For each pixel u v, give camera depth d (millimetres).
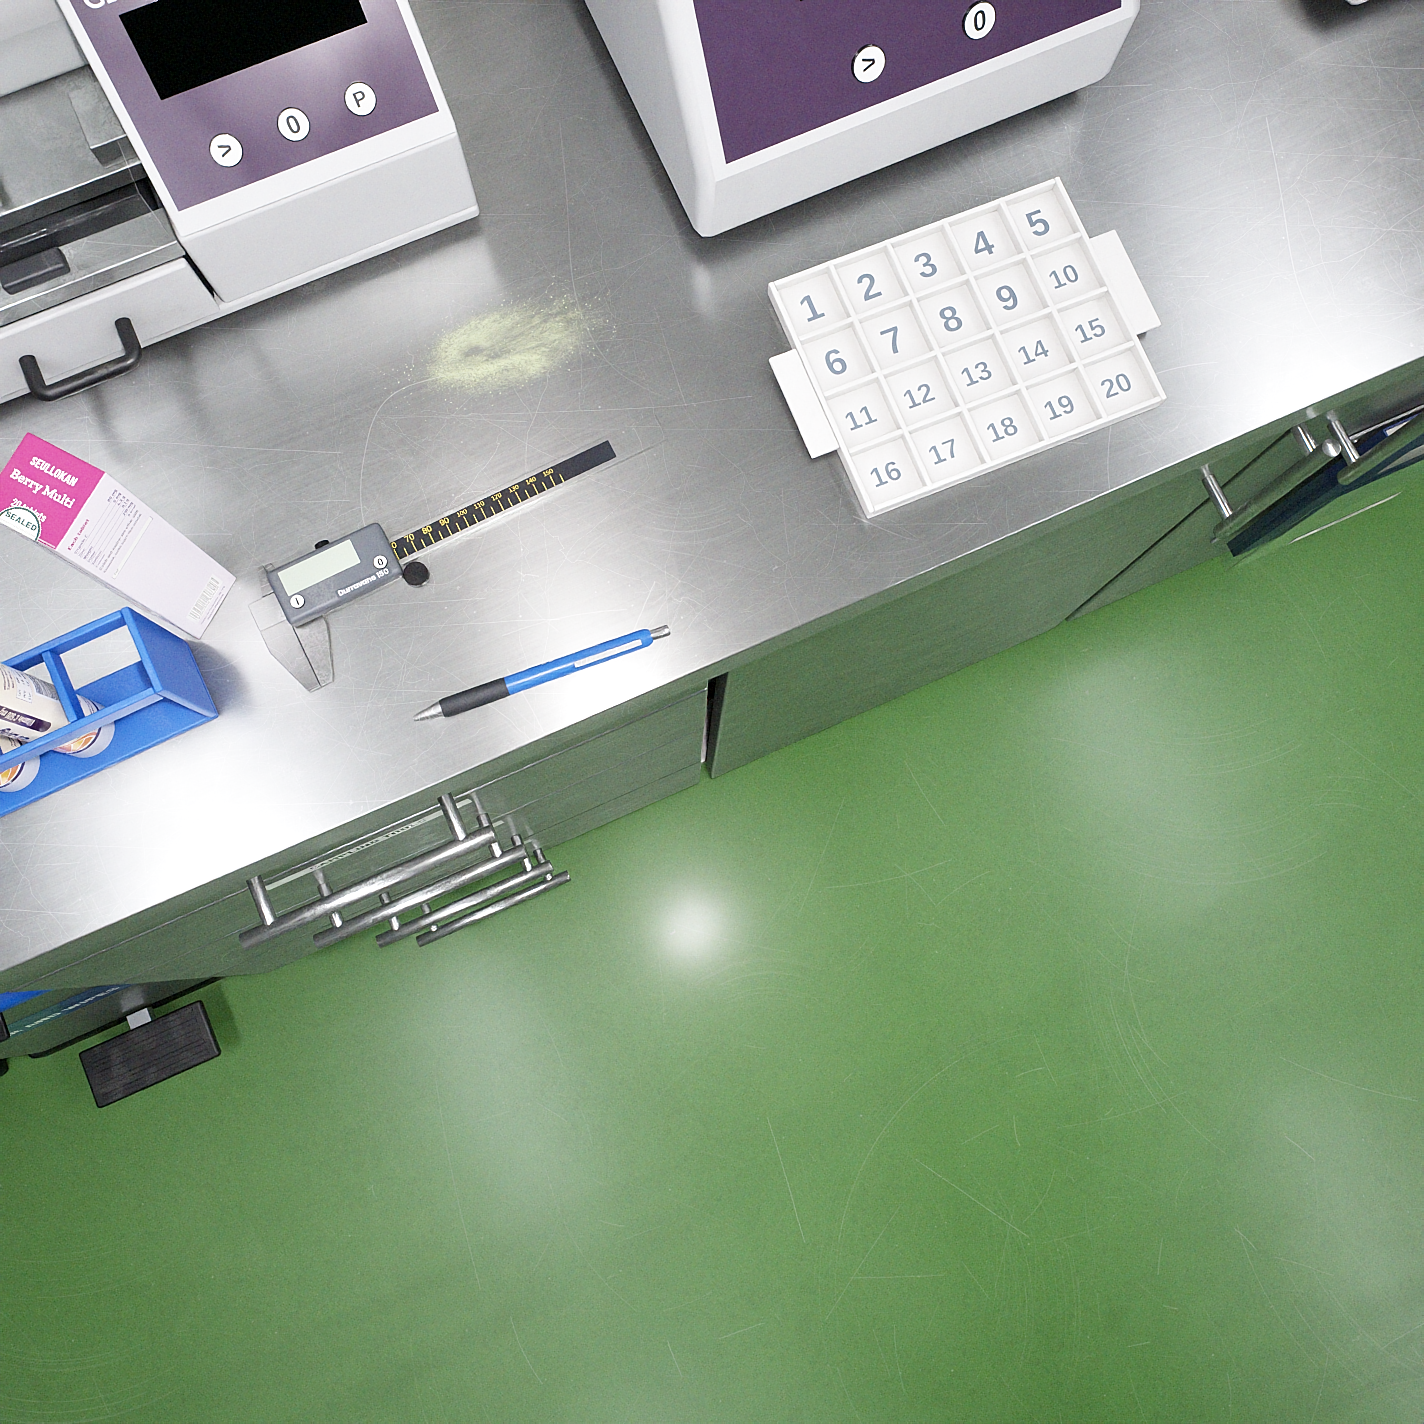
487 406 704
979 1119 1496
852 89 646
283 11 593
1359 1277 1474
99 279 628
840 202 729
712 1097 1495
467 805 928
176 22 583
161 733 666
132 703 599
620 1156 1482
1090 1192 1484
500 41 742
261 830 664
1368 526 1627
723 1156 1484
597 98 737
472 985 1511
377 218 676
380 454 699
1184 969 1529
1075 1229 1477
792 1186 1480
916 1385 1446
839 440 693
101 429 699
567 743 865
